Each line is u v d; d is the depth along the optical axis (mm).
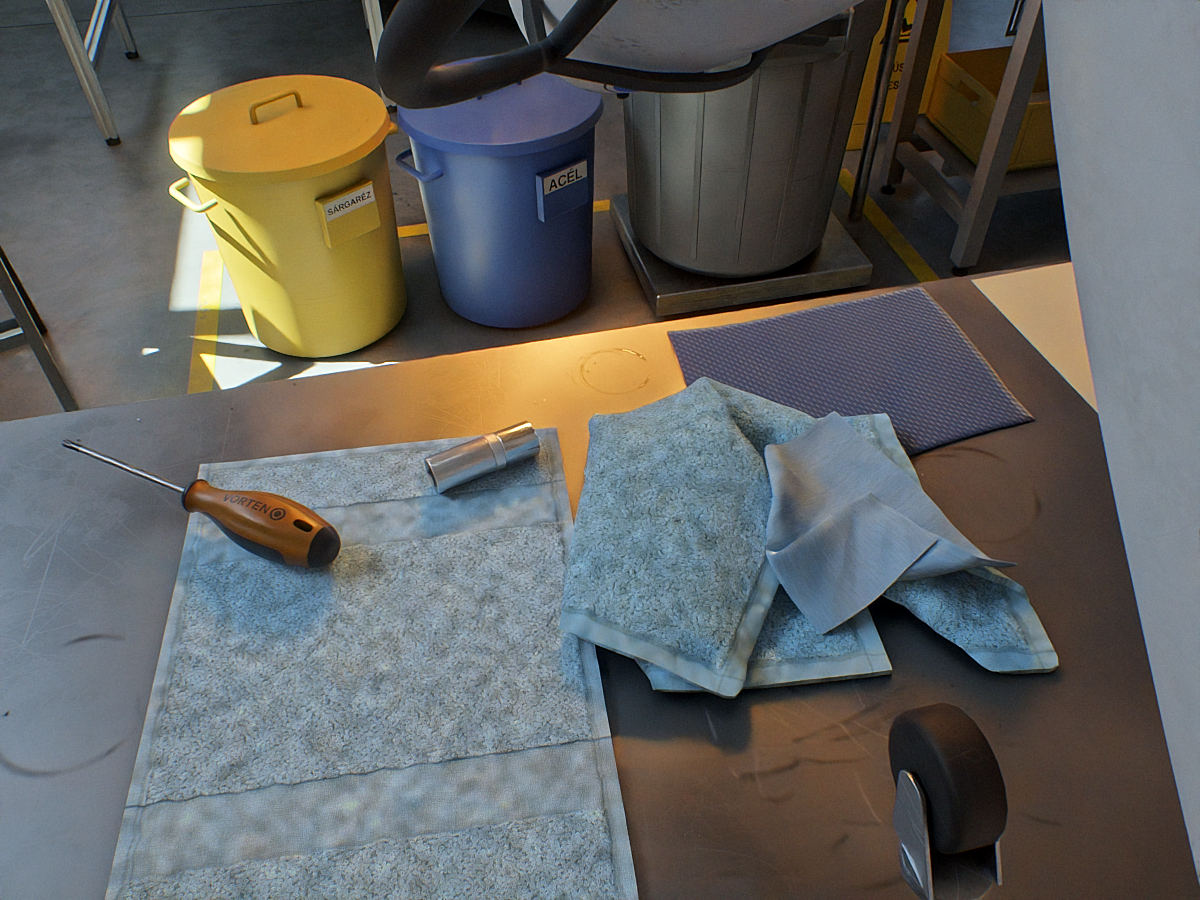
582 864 399
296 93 1843
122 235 2421
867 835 411
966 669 469
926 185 2325
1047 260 2306
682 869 402
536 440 556
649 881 398
